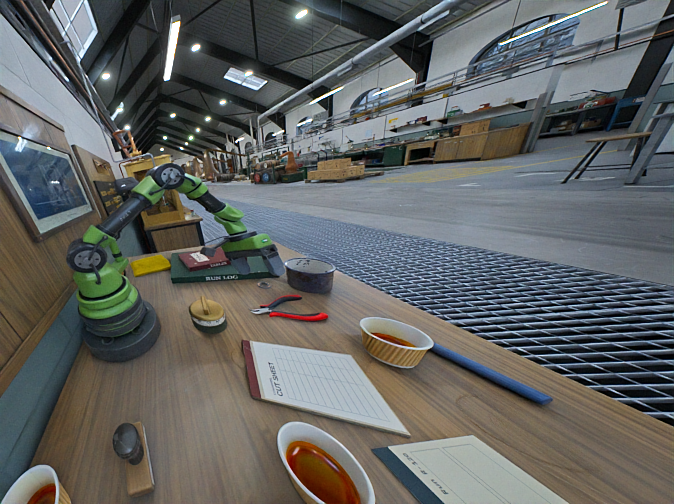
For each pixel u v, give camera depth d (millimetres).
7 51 555
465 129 4472
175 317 462
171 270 655
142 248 2039
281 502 186
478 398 227
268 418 248
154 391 308
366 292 417
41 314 346
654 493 155
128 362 369
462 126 4500
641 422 188
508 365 250
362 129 6904
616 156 2817
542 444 187
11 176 373
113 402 305
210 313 389
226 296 499
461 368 257
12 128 408
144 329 395
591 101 4650
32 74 673
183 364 342
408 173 4529
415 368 267
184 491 204
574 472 170
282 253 659
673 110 2420
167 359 358
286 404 253
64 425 287
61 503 190
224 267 601
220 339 377
